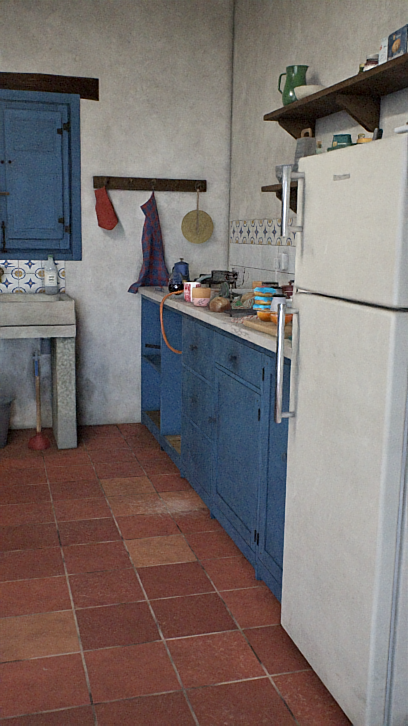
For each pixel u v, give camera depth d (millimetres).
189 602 2423
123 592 2483
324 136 3259
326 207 1810
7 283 4333
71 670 2036
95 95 4281
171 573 2627
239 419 2739
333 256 1781
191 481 3452
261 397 2477
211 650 2145
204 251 4640
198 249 4627
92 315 4514
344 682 1798
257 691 1956
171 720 1833
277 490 2378
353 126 2992
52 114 4187
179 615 2339
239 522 2757
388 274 1532
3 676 2003
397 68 2296
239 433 2744
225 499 2948
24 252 4335
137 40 4297
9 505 3253
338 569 1810
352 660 1752
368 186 1602
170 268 4599
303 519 2014
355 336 1683
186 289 3542
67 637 2201
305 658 2112
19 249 4324
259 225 4083
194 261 4634
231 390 2800
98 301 4509
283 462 2319
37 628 2248
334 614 1841
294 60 3559
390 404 1556
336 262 1766
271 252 3916
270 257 3932
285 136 3698
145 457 3983
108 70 4283
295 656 2122
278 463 2362
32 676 2005
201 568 2671
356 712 1740
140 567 2670
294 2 3535
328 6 3178
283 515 2334
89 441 4271
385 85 2556
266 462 2450
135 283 4460
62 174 4278
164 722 1826
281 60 3720
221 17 4406
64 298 4112
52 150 4218
